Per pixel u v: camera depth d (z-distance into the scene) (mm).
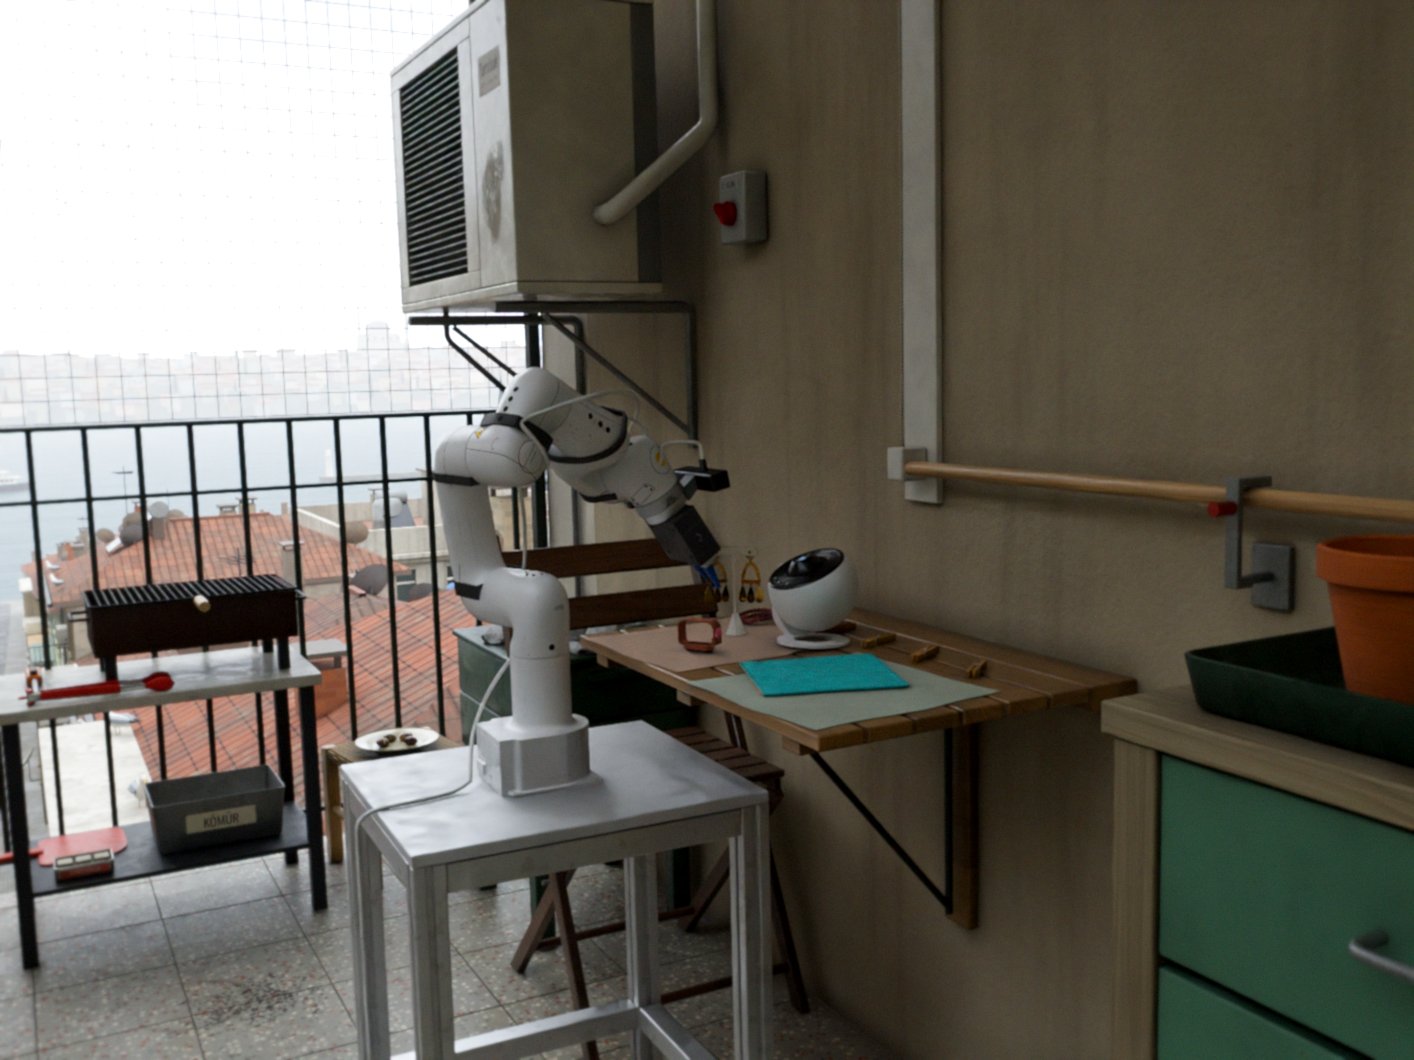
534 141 2370
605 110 2426
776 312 2370
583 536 3254
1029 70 1756
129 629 2715
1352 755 926
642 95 2459
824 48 2173
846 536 2227
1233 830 995
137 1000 2489
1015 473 1760
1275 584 1463
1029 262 1784
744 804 1729
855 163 2121
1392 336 1329
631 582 3021
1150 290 1601
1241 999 1015
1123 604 1681
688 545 1929
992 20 1811
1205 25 1500
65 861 2711
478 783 1807
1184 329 1560
